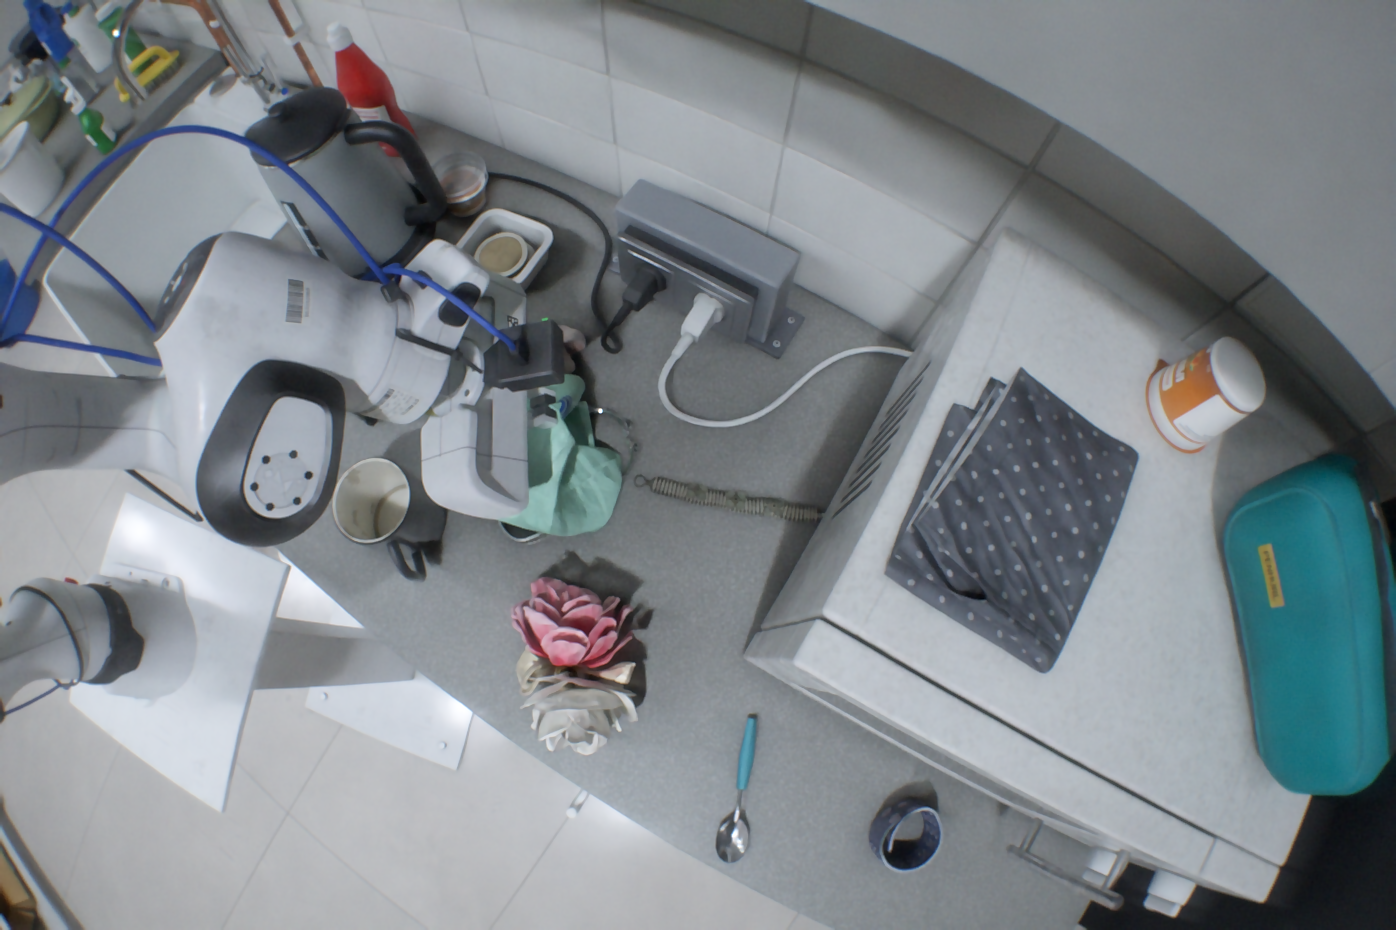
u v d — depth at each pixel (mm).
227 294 269
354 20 676
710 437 642
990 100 373
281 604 1463
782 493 622
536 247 715
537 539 597
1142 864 377
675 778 536
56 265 828
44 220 811
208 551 677
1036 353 372
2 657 342
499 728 552
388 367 357
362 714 1365
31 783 1231
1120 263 414
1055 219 424
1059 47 96
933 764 486
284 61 869
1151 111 94
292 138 513
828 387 659
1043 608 310
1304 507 239
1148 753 288
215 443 279
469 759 1347
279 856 1246
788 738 546
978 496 334
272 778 1314
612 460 617
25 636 383
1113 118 101
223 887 1201
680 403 655
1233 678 298
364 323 341
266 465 295
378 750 1349
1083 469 337
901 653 316
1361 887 174
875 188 519
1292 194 81
